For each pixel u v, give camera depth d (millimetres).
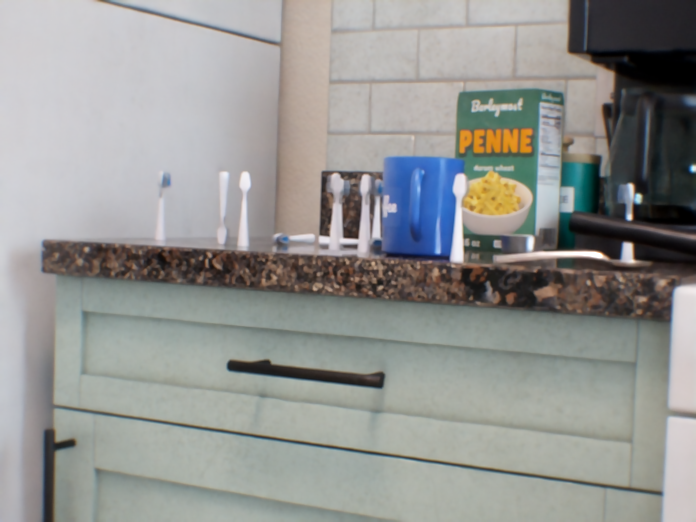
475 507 1101
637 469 1027
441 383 1123
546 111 1382
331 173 1832
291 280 1159
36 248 1389
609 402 1046
